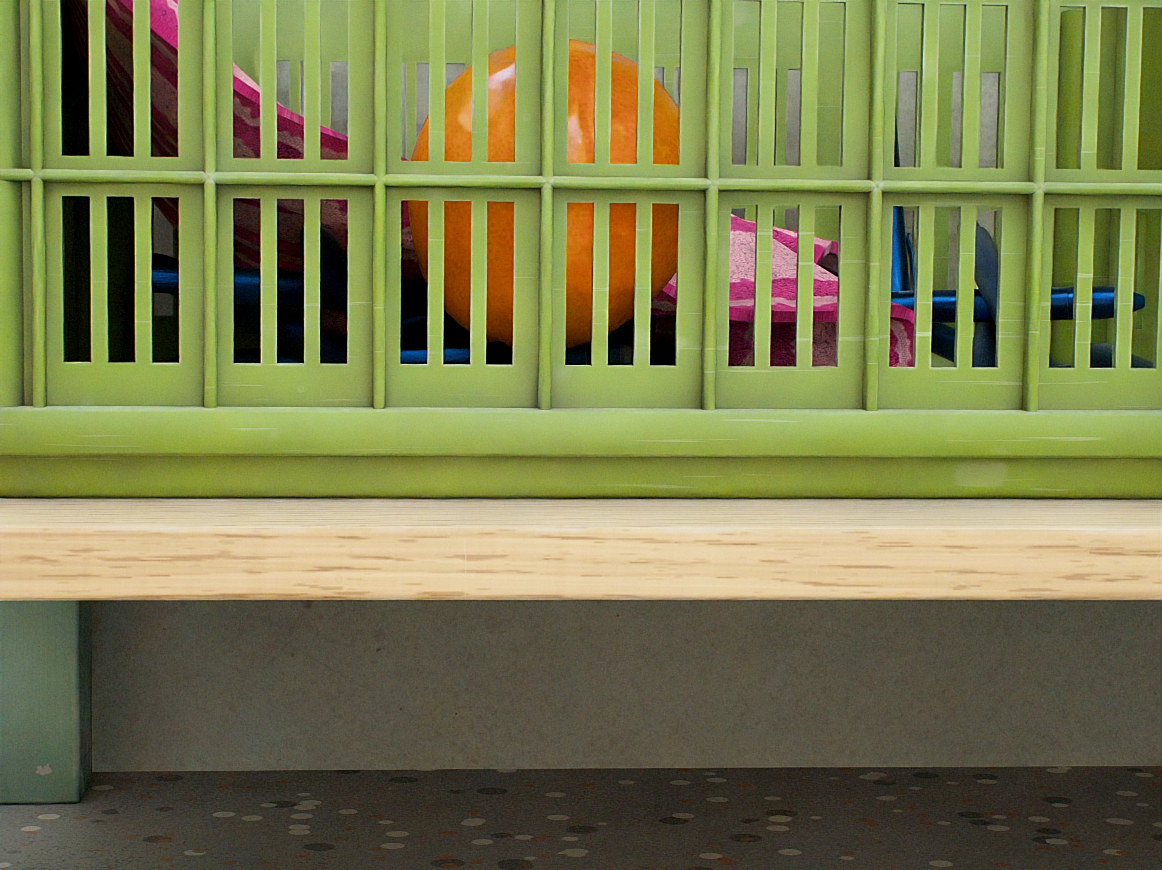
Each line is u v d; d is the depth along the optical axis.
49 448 0.612
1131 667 1.039
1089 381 0.642
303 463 0.625
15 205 0.610
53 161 0.613
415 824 0.928
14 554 0.570
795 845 0.904
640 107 0.625
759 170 0.629
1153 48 0.863
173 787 0.984
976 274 0.757
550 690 1.021
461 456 0.629
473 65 0.620
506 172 0.623
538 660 1.020
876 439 0.631
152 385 0.620
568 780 1.003
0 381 0.611
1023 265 0.638
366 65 0.617
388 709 1.017
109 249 0.879
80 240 0.877
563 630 1.019
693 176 0.628
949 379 0.639
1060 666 1.036
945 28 0.915
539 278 0.625
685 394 0.633
